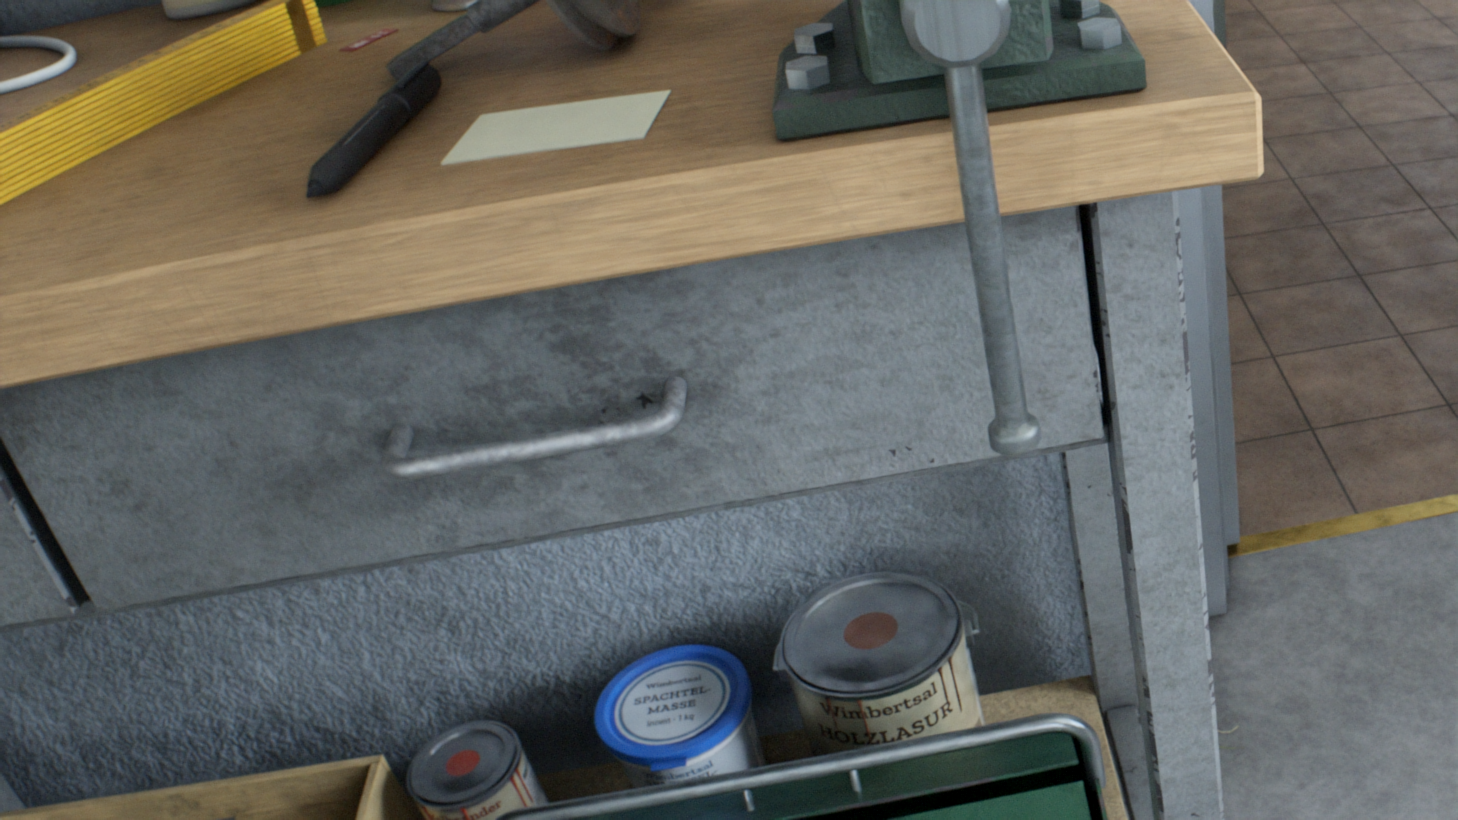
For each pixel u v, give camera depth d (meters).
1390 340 2.150
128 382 0.531
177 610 1.063
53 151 0.563
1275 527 1.772
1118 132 0.570
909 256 0.615
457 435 0.593
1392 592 1.665
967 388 0.658
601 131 0.567
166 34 0.756
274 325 0.502
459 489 0.606
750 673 1.274
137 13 0.808
